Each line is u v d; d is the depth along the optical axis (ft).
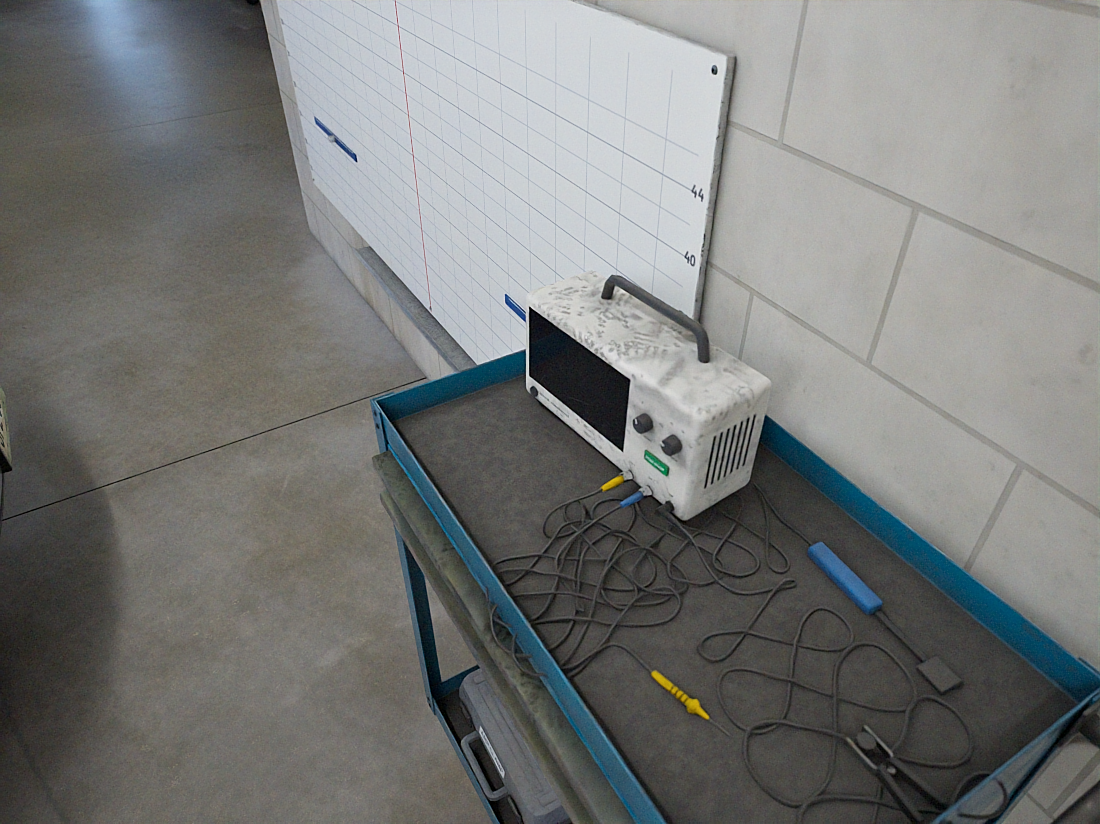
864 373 3.128
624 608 2.814
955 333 2.711
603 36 3.777
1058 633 2.752
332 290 10.034
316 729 5.445
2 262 10.613
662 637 2.738
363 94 7.107
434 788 5.129
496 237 5.627
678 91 3.445
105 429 7.924
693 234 3.684
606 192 4.204
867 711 2.522
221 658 5.881
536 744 2.716
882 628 2.766
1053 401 2.487
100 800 5.071
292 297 9.902
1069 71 2.137
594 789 2.367
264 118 14.984
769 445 3.504
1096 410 2.379
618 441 3.225
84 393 8.382
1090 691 2.505
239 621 6.136
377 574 6.493
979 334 2.633
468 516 3.182
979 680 2.608
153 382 8.531
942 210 2.600
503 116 4.928
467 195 5.827
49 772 5.213
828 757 2.405
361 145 7.662
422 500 3.304
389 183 7.306
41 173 12.952
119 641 5.996
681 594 2.880
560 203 4.670
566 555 3.024
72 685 5.709
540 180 4.788
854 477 3.371
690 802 2.301
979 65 2.340
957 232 2.580
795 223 3.181
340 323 9.436
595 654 2.686
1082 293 2.301
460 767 5.237
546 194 4.781
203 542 6.764
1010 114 2.309
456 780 5.170
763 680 2.608
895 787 2.285
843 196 2.930
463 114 5.424
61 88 16.407
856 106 2.753
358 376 8.612
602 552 3.035
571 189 4.507
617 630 2.760
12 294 9.965
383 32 6.196
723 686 2.591
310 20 7.749
